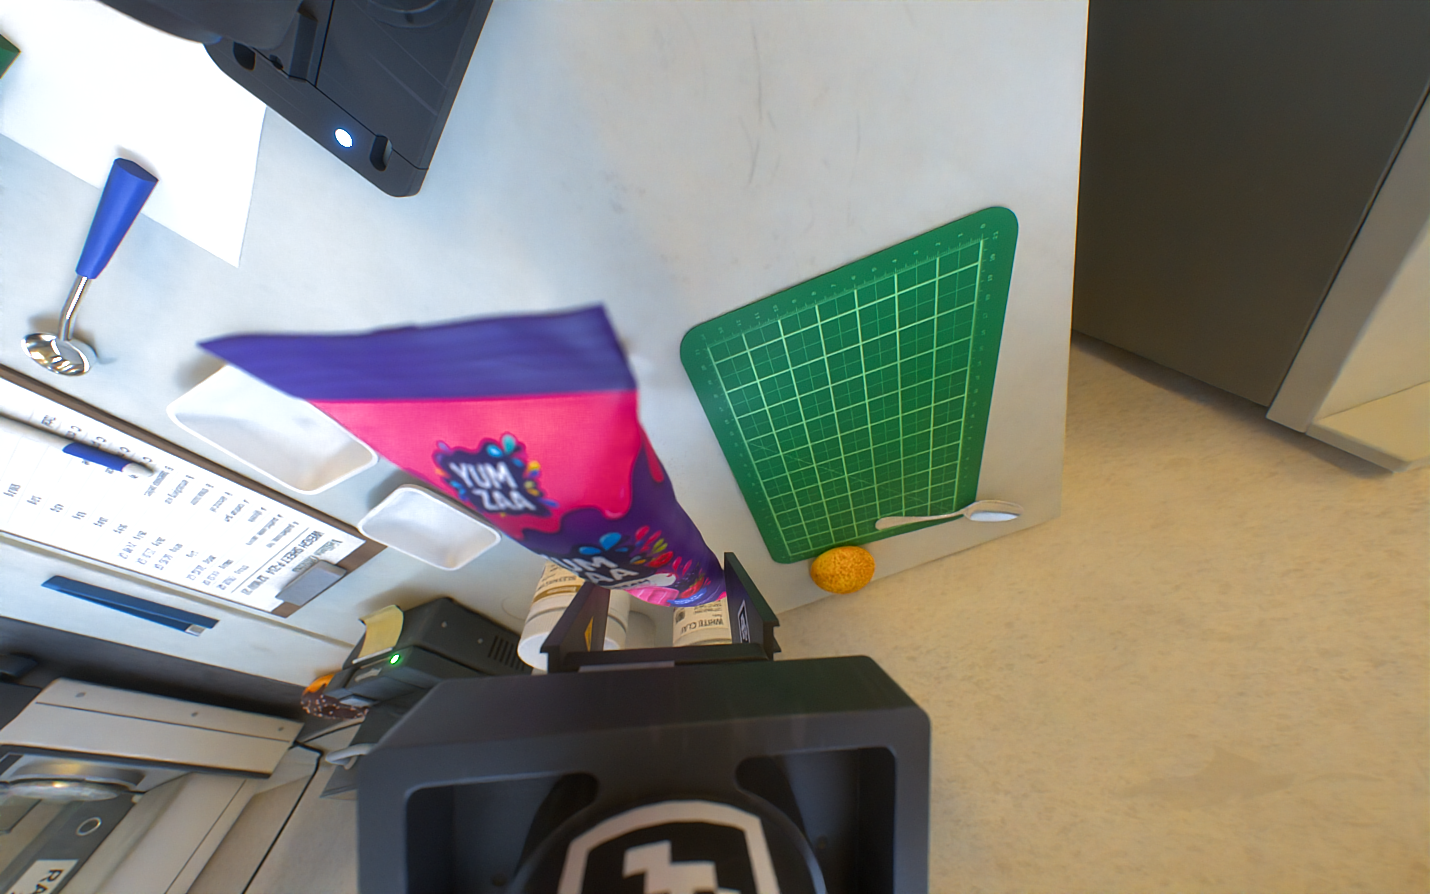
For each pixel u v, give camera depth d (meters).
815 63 0.168
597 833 0.058
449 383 0.051
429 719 0.065
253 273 0.207
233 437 0.258
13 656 0.438
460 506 0.320
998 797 0.313
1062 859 0.278
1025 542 0.425
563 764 0.061
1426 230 0.234
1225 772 0.265
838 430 0.303
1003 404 0.300
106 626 0.423
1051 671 0.345
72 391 0.244
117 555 0.341
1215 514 0.355
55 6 0.144
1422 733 0.238
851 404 0.287
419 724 0.063
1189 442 0.403
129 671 0.495
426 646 0.383
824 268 0.225
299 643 0.476
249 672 0.519
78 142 0.169
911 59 0.169
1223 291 0.347
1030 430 0.320
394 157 0.171
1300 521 0.324
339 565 0.373
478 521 0.319
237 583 0.380
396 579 0.400
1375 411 0.317
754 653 0.093
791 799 0.075
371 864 0.058
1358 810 0.233
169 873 0.468
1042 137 0.191
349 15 0.144
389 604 0.431
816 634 0.483
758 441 0.305
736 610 0.139
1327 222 0.268
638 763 0.063
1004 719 0.341
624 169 0.188
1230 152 0.297
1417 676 0.251
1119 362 0.504
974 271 0.229
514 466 0.058
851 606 0.482
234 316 0.221
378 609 0.436
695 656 0.091
